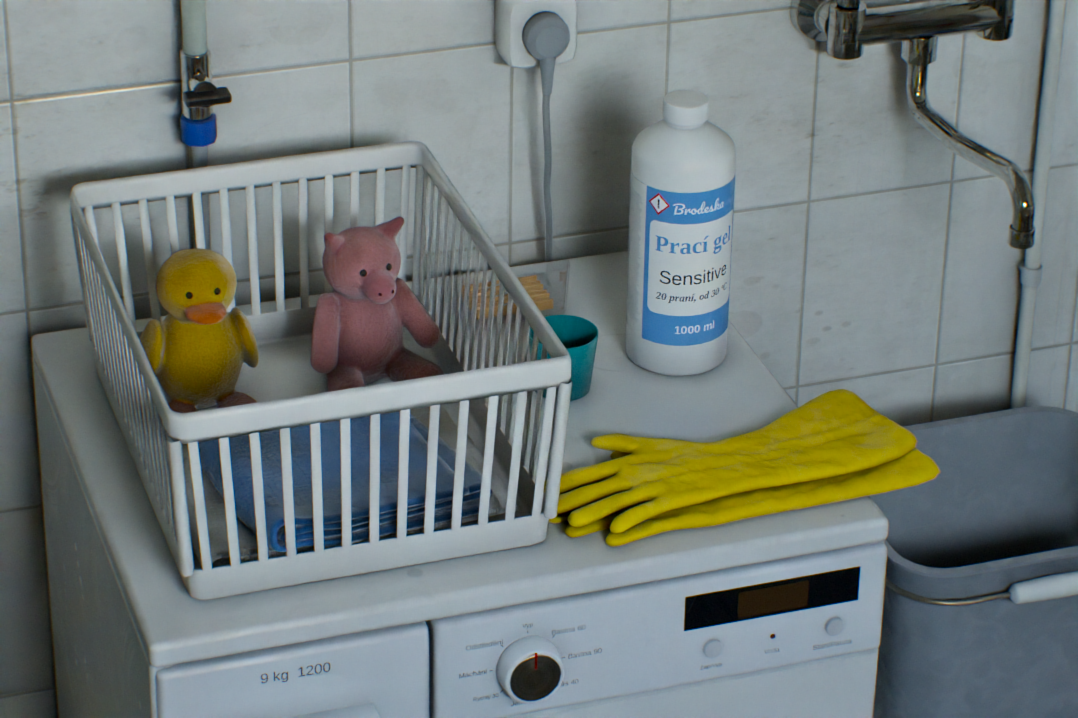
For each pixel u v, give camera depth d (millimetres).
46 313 2734
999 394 3118
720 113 2860
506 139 2801
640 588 2401
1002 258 3041
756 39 2836
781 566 2433
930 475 2493
